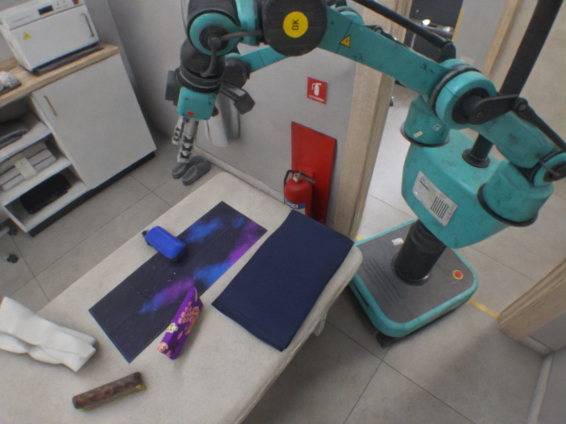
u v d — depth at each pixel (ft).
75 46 5.116
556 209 6.165
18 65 5.147
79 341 2.387
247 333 2.653
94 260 5.627
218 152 7.008
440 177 2.909
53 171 5.652
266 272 2.991
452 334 4.523
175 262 3.159
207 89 1.398
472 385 4.005
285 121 4.900
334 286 2.976
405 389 4.043
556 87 6.785
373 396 4.008
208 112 1.482
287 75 4.262
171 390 2.339
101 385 2.205
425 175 3.115
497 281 5.088
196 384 2.371
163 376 2.411
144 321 2.732
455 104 1.503
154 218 6.304
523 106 1.405
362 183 4.674
